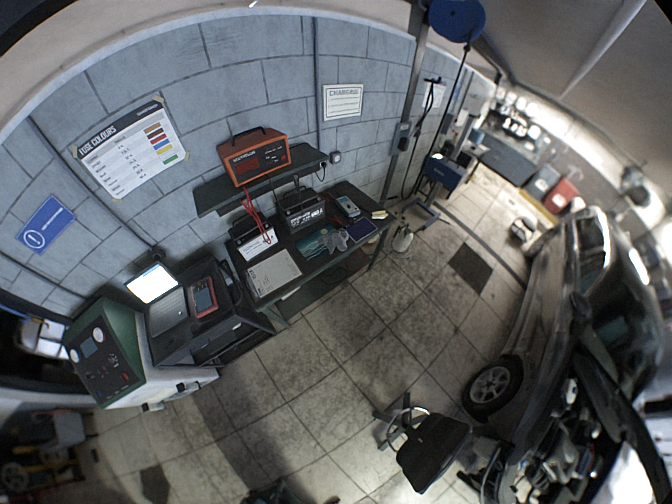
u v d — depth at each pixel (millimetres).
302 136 928
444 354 1419
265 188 775
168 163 573
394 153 1553
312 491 777
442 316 1630
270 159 703
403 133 1391
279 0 692
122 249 629
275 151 692
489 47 859
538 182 2536
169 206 710
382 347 1503
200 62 365
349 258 1765
